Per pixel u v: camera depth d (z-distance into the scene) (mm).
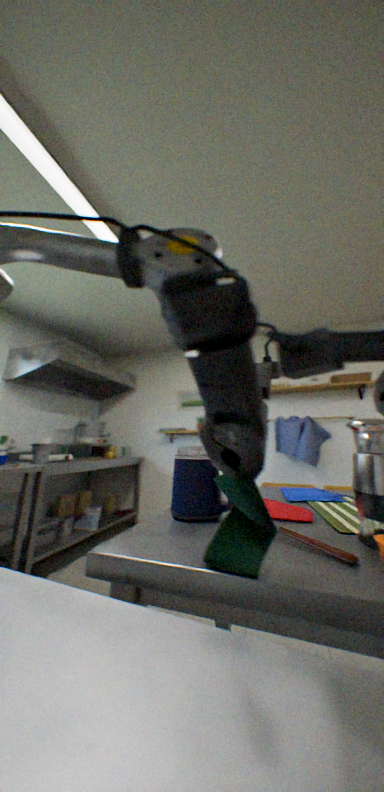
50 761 138
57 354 1924
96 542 2155
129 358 3203
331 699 171
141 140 964
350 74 793
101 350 3112
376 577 277
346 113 886
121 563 326
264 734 151
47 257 250
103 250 236
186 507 480
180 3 665
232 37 720
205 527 444
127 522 2571
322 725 156
